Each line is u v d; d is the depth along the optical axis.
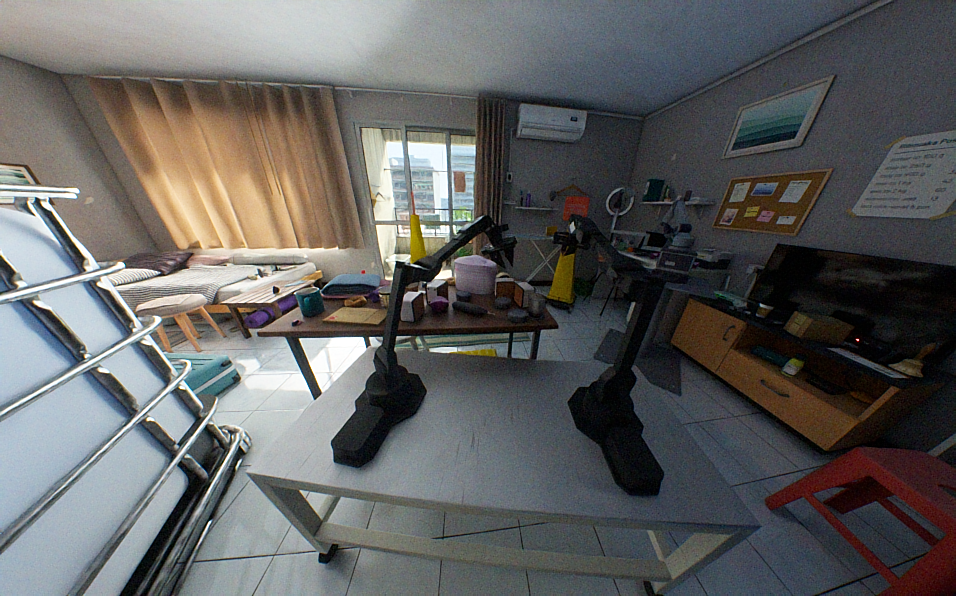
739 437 1.082
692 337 1.628
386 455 0.487
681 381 1.468
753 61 1.463
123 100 1.820
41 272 0.448
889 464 0.575
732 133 1.617
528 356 1.695
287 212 2.380
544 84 1.968
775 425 1.146
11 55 1.500
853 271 1.001
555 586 0.624
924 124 0.873
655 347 1.828
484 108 2.149
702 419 1.185
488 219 0.704
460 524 0.756
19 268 0.417
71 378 0.446
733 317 1.353
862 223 1.053
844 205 1.110
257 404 1.170
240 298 1.647
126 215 2.185
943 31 0.815
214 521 0.713
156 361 0.647
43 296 0.445
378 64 1.736
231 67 1.746
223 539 0.674
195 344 1.525
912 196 0.909
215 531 0.690
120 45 1.450
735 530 0.392
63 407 0.445
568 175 2.680
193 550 0.633
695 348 1.603
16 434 0.378
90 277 0.509
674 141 2.136
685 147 2.024
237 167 2.144
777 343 1.375
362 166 2.400
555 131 2.323
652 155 2.417
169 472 0.602
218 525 0.705
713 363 1.473
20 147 1.586
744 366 1.291
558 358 1.682
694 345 1.611
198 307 1.535
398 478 0.445
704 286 1.319
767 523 0.758
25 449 0.384
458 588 0.616
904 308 0.864
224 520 0.718
